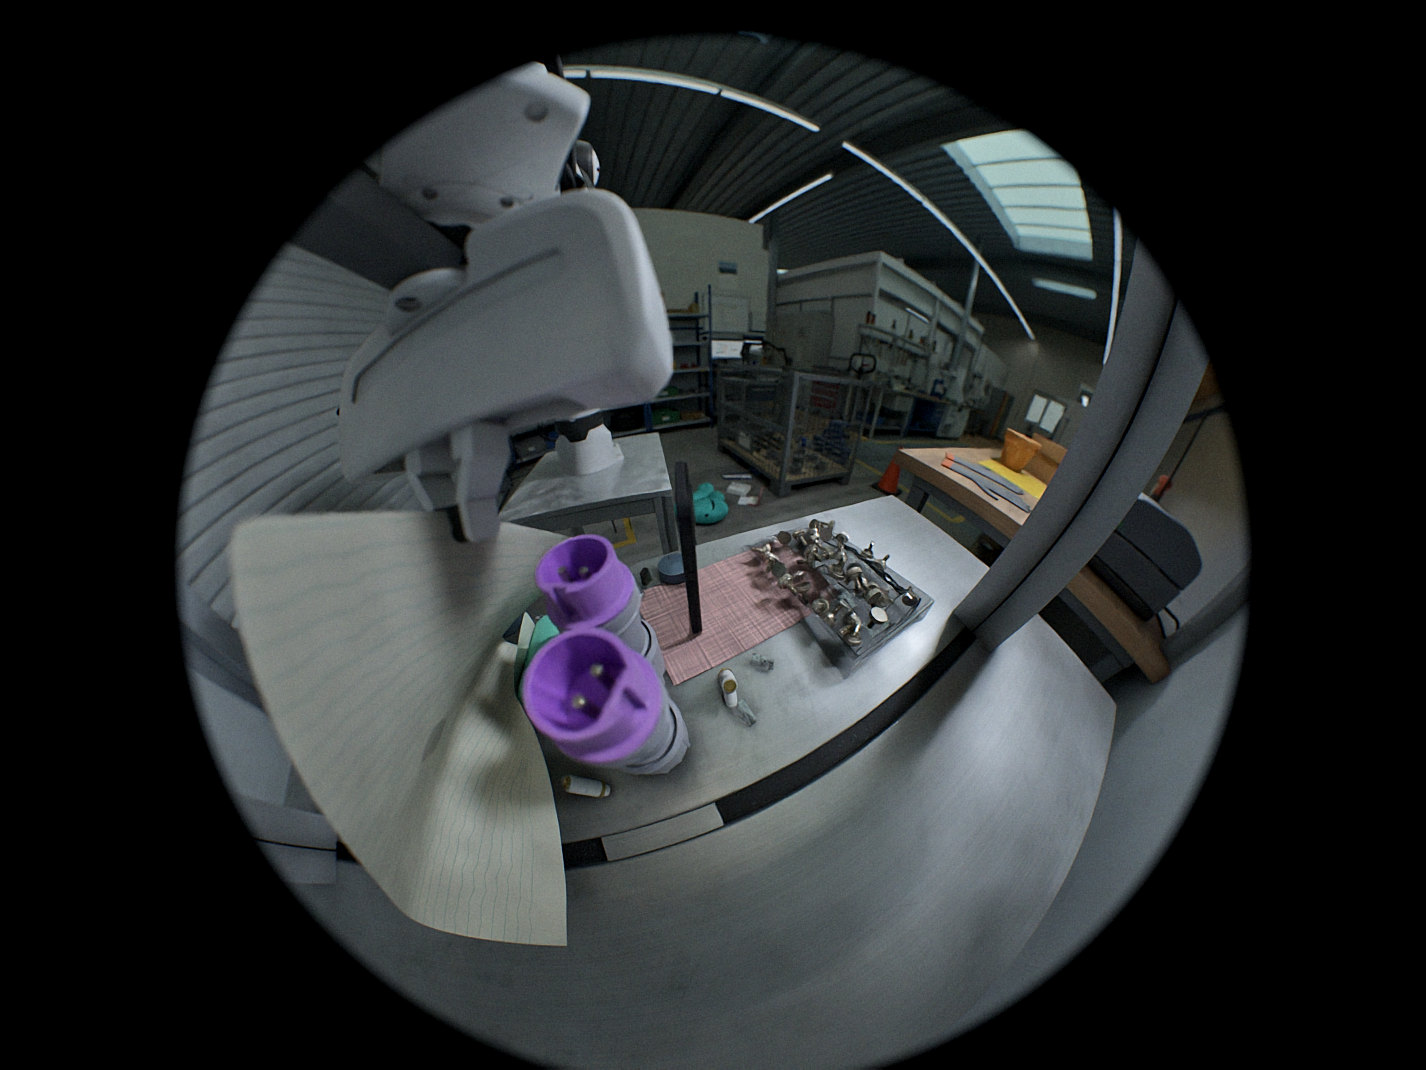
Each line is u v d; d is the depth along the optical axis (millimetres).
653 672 110
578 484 549
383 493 733
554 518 486
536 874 89
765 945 73
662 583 332
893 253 3557
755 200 2543
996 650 231
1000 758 142
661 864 123
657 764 131
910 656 245
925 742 176
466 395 57
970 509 412
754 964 62
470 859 74
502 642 252
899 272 2246
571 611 130
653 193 2261
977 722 176
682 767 182
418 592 67
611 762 83
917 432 4459
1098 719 115
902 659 244
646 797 163
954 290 4244
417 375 52
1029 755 131
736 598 314
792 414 1577
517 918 57
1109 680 178
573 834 133
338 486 461
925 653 245
